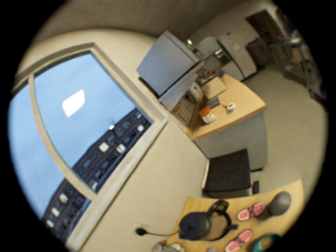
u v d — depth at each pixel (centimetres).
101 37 49.2
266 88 124.6
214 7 89.6
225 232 13.5
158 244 15.5
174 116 71.8
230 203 25.5
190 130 76.2
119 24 67.4
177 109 78.3
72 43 25.3
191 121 83.3
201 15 128.6
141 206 30.1
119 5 32.9
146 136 55.8
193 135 73.2
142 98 62.9
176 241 20.2
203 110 67.0
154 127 62.8
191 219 17.9
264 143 44.8
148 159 44.2
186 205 41.0
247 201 19.9
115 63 52.3
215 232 12.0
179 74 48.5
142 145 50.0
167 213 35.0
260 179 53.8
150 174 41.1
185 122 78.5
